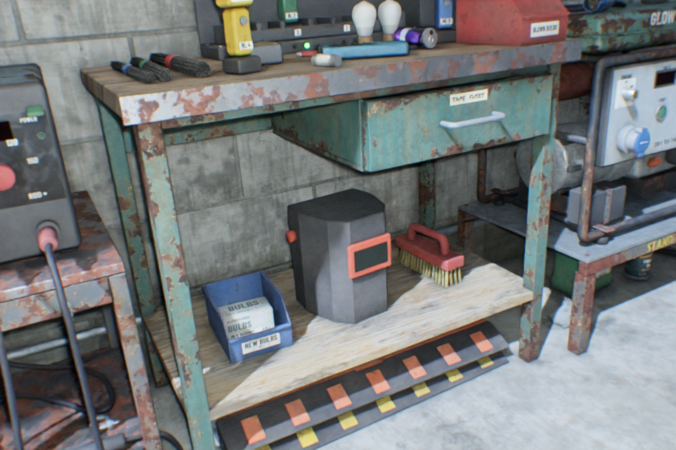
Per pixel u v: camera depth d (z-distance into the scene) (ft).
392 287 5.312
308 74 3.360
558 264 6.471
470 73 3.920
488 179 6.833
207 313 5.059
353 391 4.722
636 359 5.333
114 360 4.879
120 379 4.626
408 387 4.831
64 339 4.901
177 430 4.792
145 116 2.996
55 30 4.295
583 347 5.424
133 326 3.451
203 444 3.899
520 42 4.129
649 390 4.926
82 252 3.469
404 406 4.876
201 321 4.939
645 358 5.339
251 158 5.333
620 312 6.093
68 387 4.565
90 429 4.095
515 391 5.011
